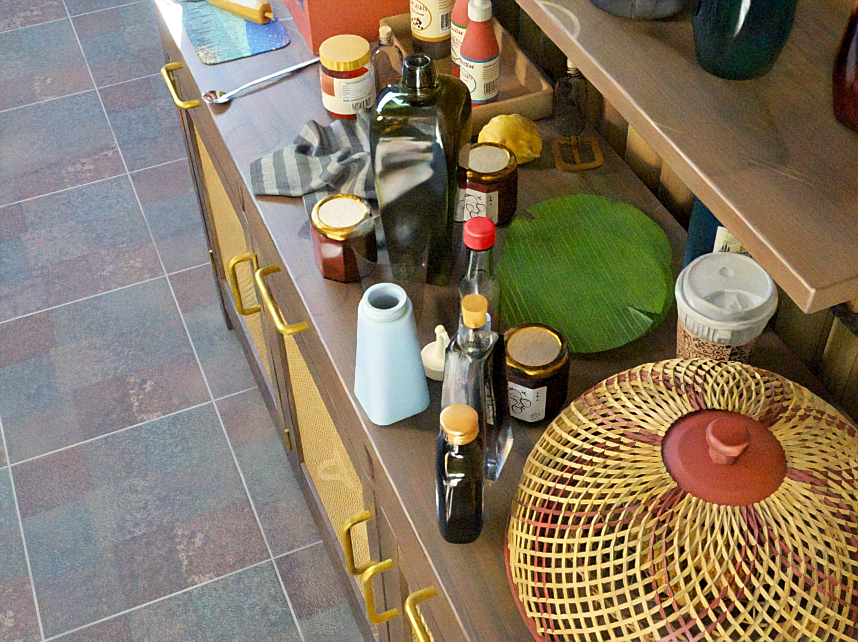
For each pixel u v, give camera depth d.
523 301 1.209
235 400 2.273
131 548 2.035
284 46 1.588
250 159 1.412
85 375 2.330
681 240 1.287
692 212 1.117
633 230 1.290
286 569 1.997
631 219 1.303
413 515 1.035
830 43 0.872
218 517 2.077
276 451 2.180
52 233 2.644
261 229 1.356
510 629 0.953
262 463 2.161
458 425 0.927
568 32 0.893
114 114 2.971
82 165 2.822
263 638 1.905
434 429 1.105
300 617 1.930
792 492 0.875
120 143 2.882
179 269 2.547
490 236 1.051
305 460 1.906
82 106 3.000
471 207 1.292
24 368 2.348
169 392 2.292
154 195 2.733
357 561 1.673
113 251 2.595
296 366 1.666
